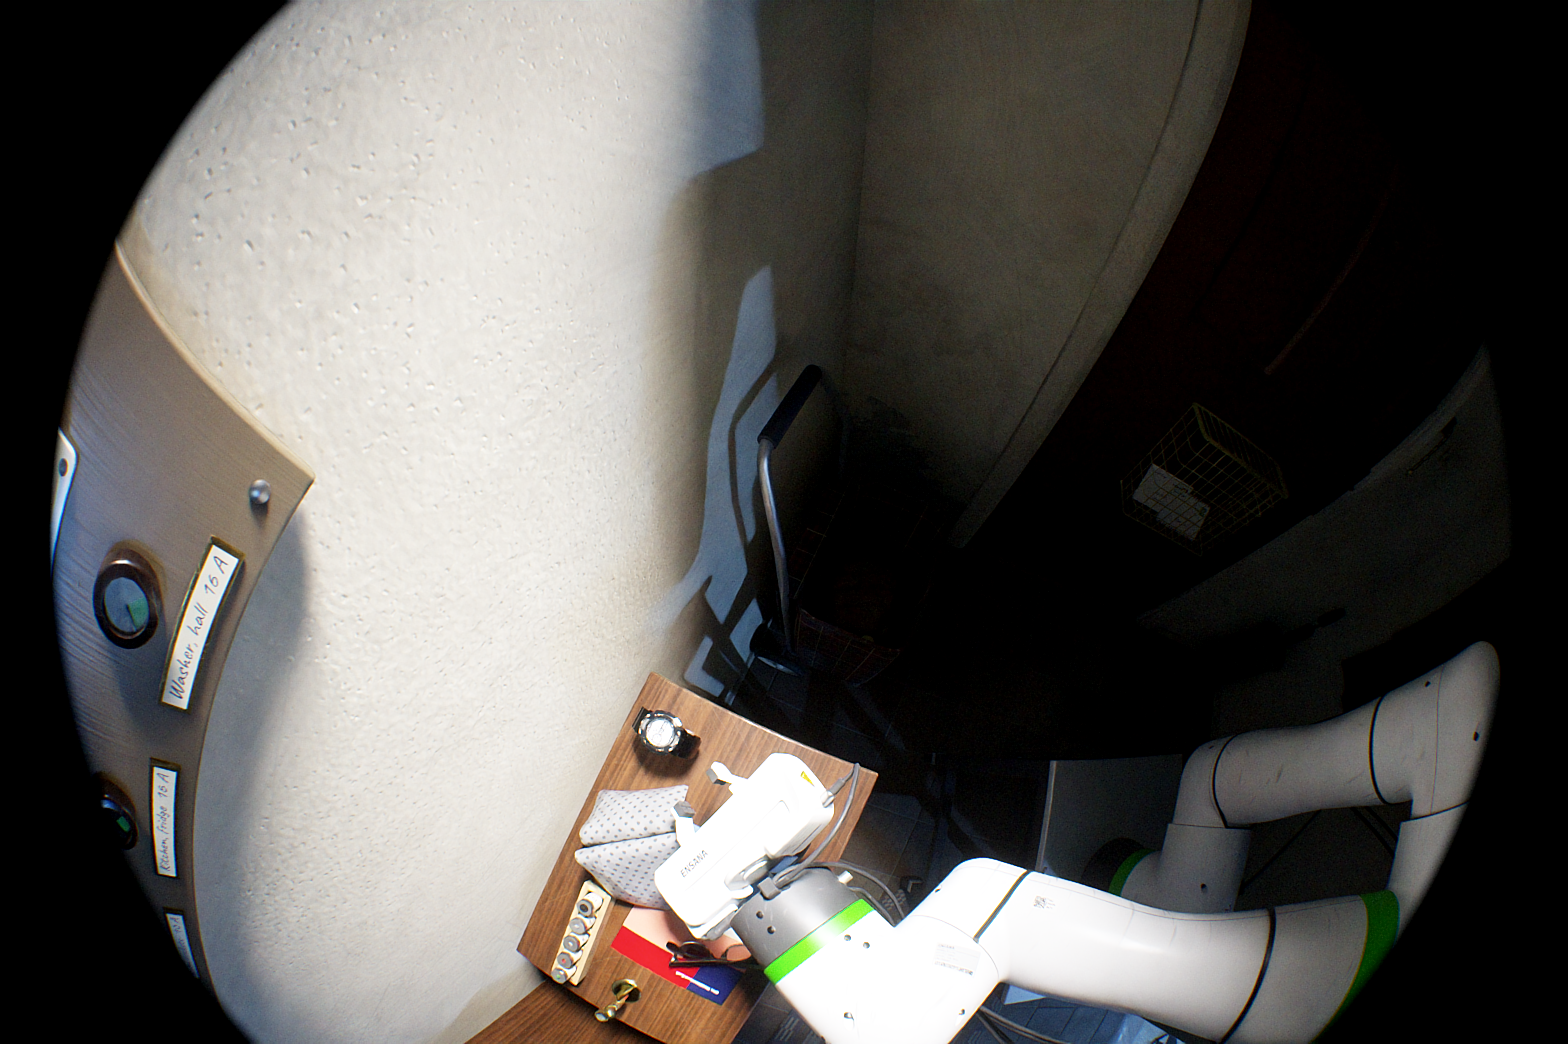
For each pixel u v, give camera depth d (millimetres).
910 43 308
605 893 358
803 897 230
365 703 150
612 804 403
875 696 1242
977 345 787
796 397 516
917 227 616
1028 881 224
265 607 87
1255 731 251
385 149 65
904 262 696
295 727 102
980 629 1327
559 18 76
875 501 915
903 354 905
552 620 323
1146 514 902
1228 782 245
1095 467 895
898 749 1161
